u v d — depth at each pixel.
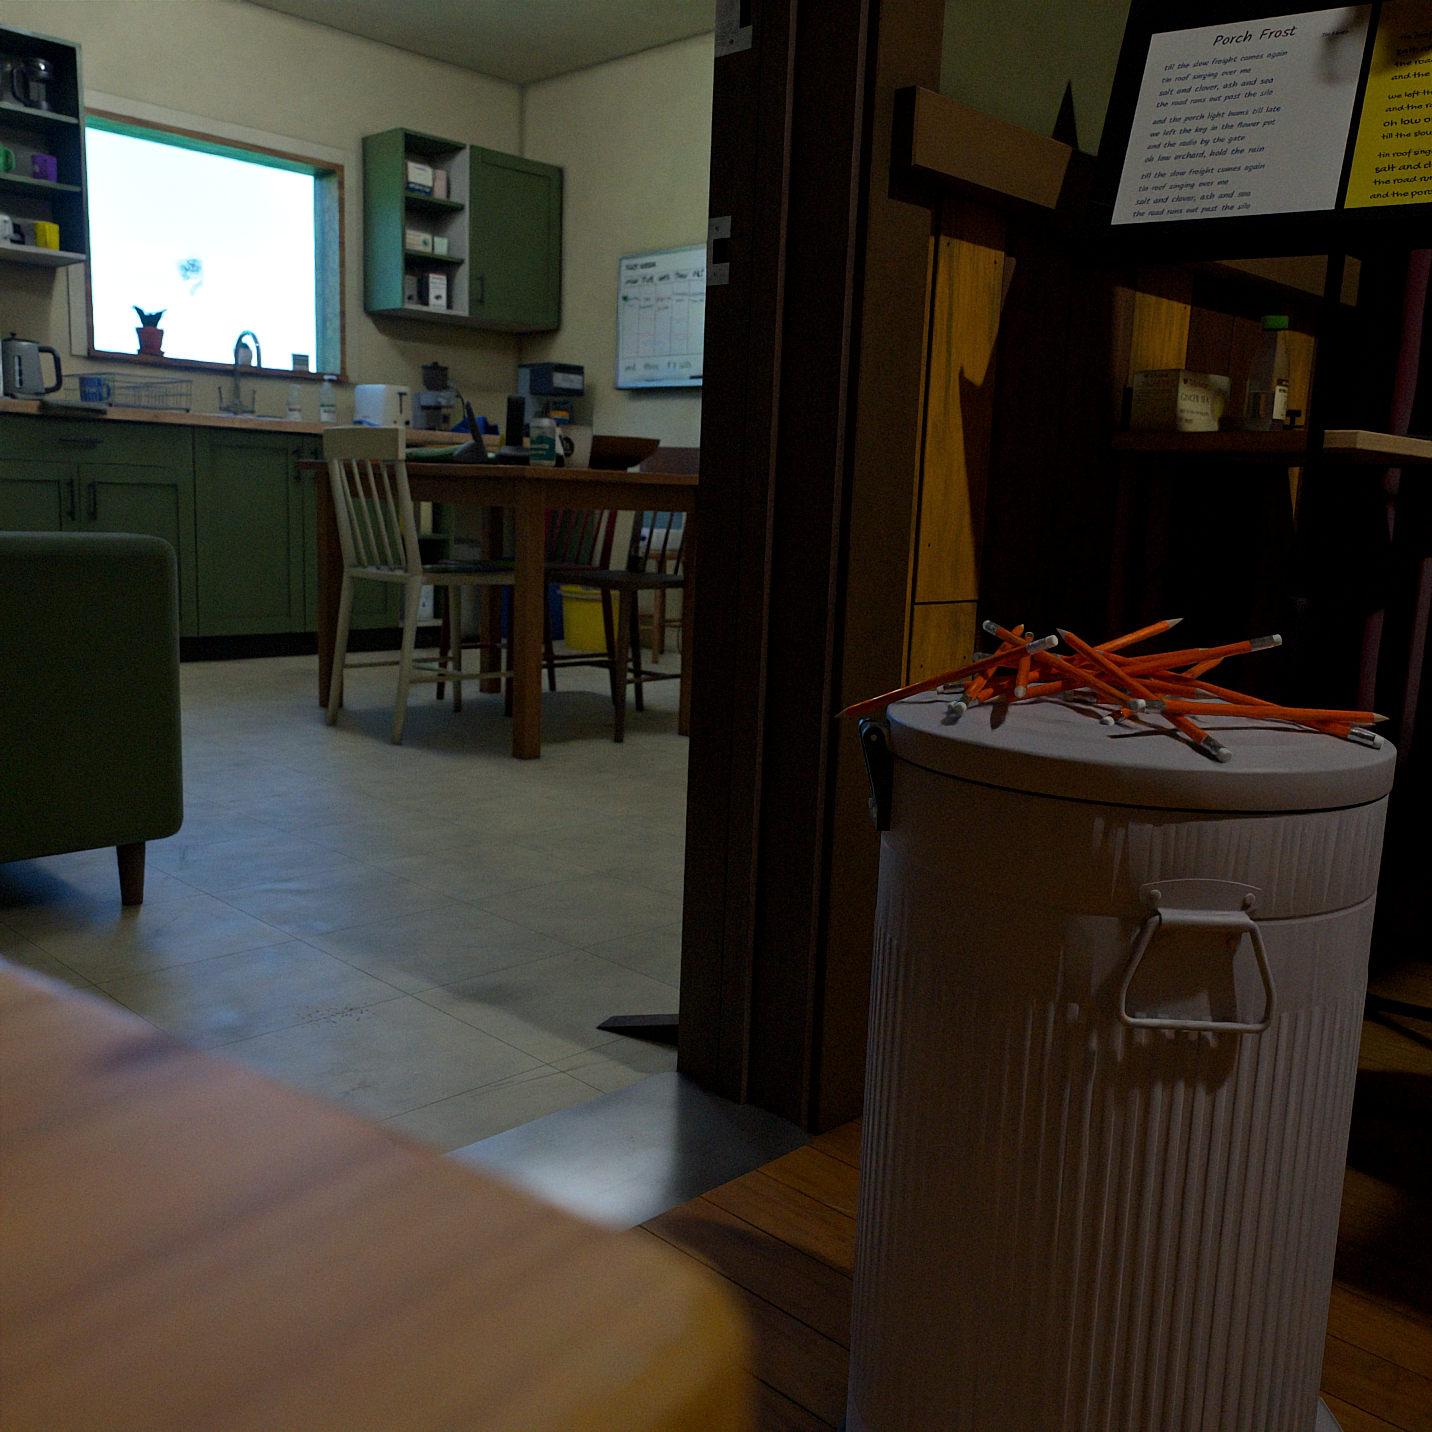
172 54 5.310
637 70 5.911
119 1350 0.101
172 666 2.170
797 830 1.484
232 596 5.154
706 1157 1.440
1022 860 0.784
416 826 2.819
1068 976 0.779
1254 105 1.415
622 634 3.804
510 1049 1.722
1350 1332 1.201
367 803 3.003
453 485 3.668
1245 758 0.761
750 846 1.516
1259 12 1.445
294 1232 0.117
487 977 1.970
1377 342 2.195
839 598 1.428
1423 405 2.125
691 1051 1.637
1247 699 0.845
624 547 6.251
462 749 3.656
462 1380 0.099
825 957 1.488
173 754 2.191
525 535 3.451
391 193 5.796
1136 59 1.497
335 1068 1.648
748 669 1.494
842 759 1.453
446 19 5.577
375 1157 0.131
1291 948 0.772
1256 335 2.040
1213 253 1.376
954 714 0.858
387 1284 0.110
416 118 6.083
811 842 1.471
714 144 1.477
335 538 4.154
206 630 5.093
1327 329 1.389
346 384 6.024
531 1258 0.115
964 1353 0.844
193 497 4.986
